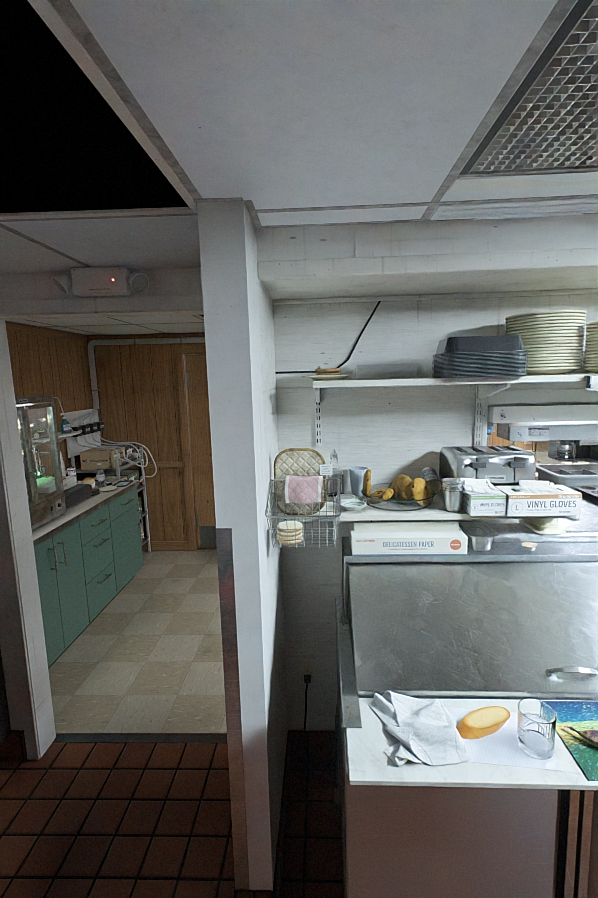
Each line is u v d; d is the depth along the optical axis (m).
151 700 2.576
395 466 1.920
